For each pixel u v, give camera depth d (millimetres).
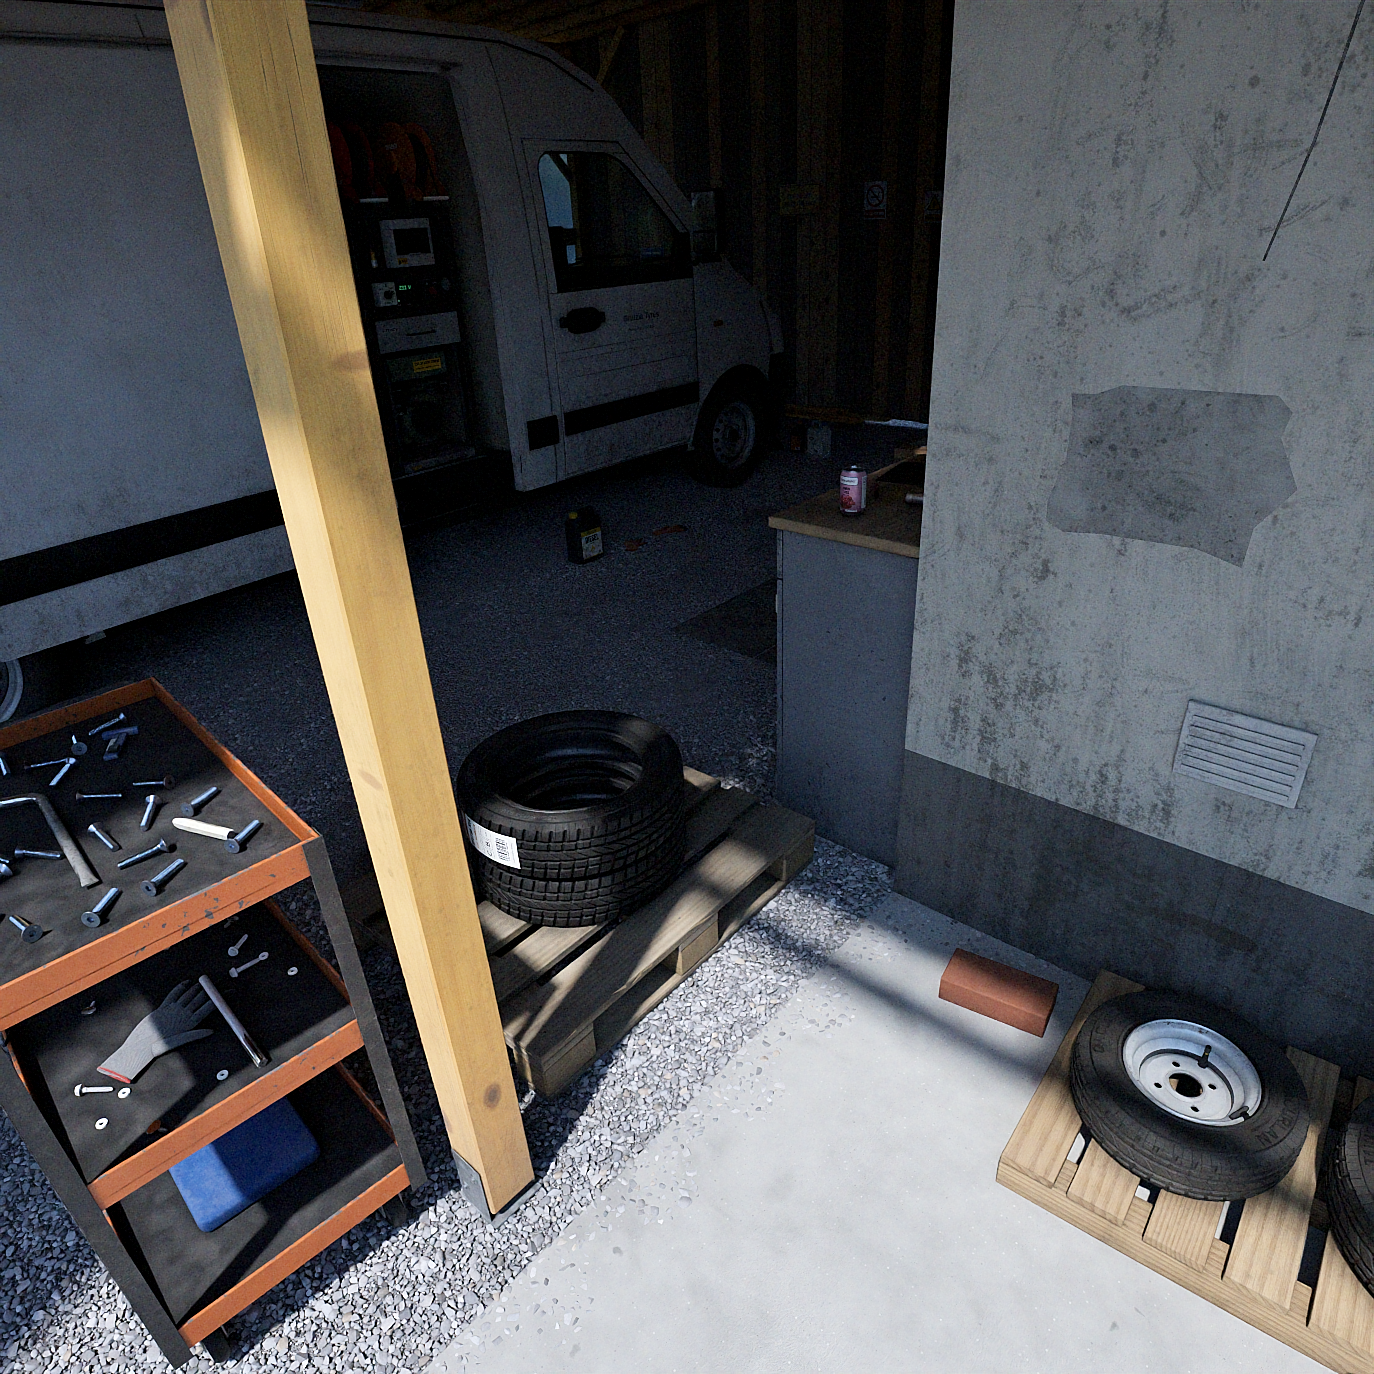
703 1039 1989
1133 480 1605
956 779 2120
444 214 4201
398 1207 1584
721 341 5422
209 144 865
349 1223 1477
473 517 4431
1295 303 1346
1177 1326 1411
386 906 1342
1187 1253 1427
